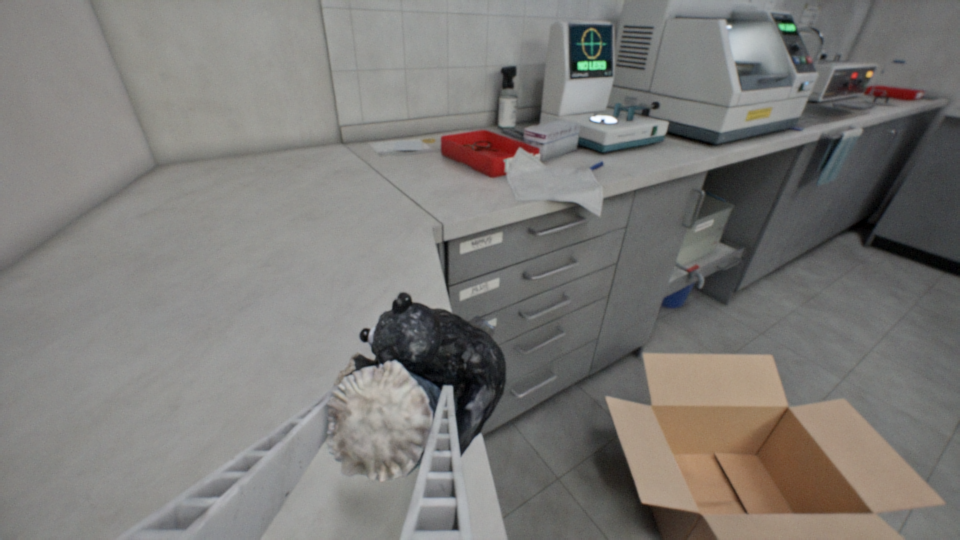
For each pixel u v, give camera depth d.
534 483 1.245
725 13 1.479
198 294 0.550
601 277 1.214
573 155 1.182
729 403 1.215
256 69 1.017
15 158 0.619
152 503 0.317
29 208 0.636
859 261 2.526
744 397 1.224
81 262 0.608
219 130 1.033
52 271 0.585
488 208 0.832
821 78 2.137
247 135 1.073
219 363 0.444
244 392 0.412
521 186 0.944
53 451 0.351
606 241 1.137
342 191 0.884
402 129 1.288
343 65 1.115
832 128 1.652
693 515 0.968
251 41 0.985
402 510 0.319
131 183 0.883
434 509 0.089
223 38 0.953
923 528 1.167
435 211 0.810
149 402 0.397
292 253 0.651
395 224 0.754
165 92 0.940
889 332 1.933
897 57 2.706
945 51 2.526
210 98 0.992
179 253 0.639
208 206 0.794
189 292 0.553
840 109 2.052
